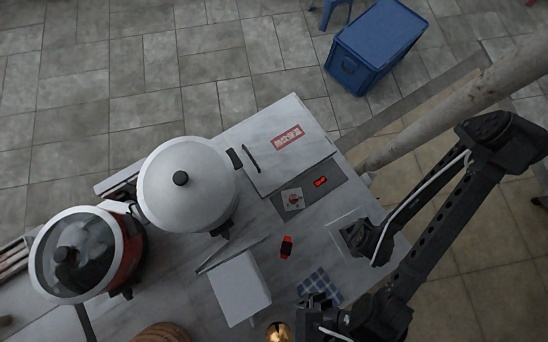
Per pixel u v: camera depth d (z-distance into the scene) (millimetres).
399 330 419
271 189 850
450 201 426
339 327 506
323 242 818
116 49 1974
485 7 2114
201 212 622
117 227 656
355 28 1641
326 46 1987
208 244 815
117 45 1986
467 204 403
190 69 1919
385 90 1870
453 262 1519
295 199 833
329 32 2028
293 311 759
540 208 1616
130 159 1705
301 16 2076
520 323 1423
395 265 798
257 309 645
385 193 1642
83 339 735
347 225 806
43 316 752
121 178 743
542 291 1472
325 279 770
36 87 1871
